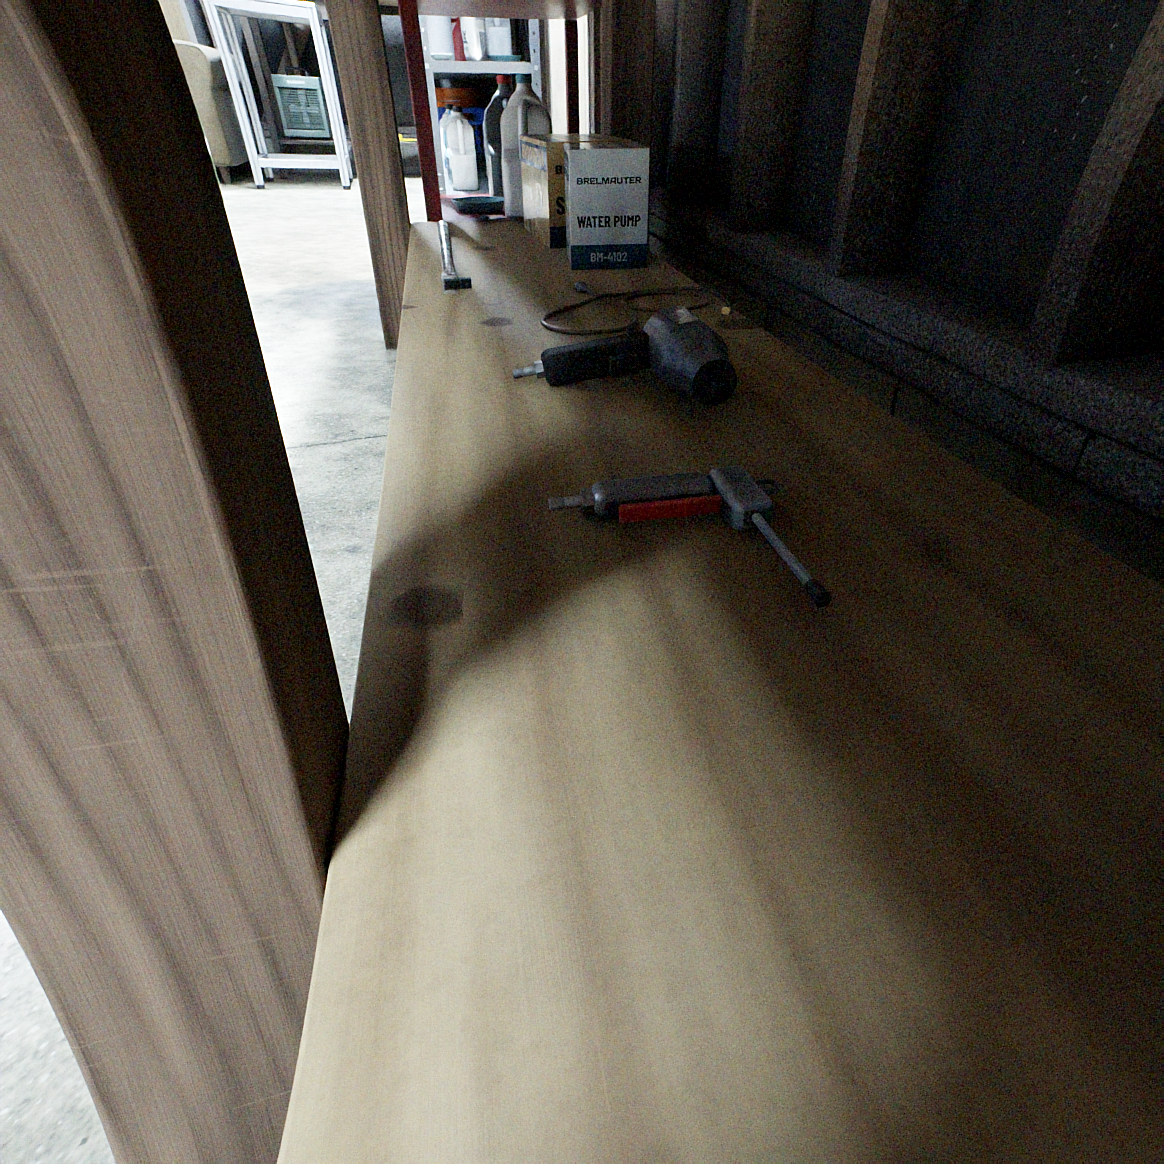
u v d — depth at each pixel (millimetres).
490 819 297
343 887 273
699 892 270
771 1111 215
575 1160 206
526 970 247
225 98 4726
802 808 301
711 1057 225
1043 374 696
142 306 179
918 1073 224
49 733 229
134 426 191
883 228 1002
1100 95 749
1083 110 764
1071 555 463
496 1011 236
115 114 176
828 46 1196
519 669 375
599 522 507
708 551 473
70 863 254
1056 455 687
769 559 463
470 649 389
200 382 200
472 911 264
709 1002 238
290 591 268
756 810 300
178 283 194
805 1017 235
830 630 401
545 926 259
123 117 180
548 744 331
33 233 170
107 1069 303
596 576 449
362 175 1600
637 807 301
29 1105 465
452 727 341
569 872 277
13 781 235
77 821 246
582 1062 224
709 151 1668
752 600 425
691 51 1578
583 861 280
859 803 303
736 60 1534
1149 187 622
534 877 275
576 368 737
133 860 258
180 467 197
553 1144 209
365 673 374
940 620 408
